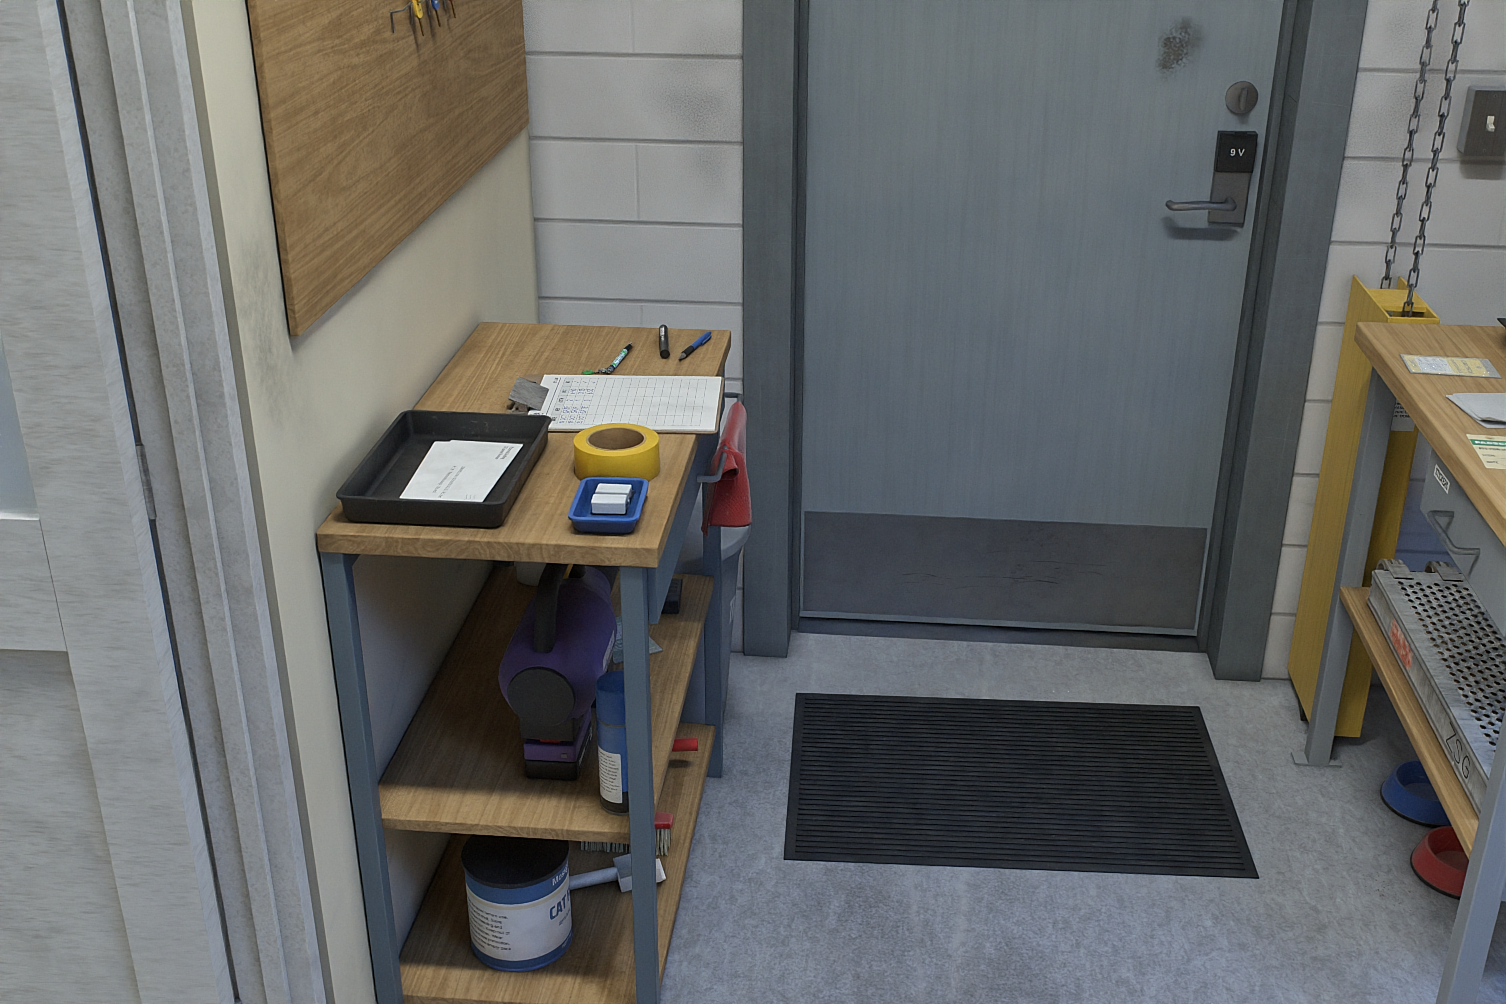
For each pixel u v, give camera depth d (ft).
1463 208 9.701
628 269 10.360
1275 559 10.761
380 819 7.317
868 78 10.198
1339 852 9.438
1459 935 7.455
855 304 10.844
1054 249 10.556
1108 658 11.455
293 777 6.621
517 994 7.774
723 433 8.396
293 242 6.136
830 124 10.344
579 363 8.439
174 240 5.462
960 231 10.563
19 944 6.730
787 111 9.793
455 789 7.528
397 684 7.838
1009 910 8.953
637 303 10.453
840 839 9.501
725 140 9.944
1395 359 8.543
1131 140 10.209
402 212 7.444
